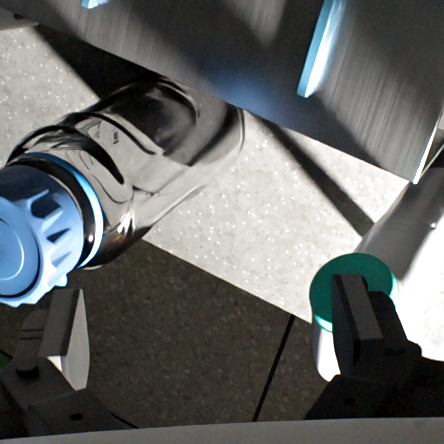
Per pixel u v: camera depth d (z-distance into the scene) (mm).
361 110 433
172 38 459
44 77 587
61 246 410
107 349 1884
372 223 532
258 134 541
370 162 440
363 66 425
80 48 569
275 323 1701
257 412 1790
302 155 535
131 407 1914
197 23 451
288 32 434
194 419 1858
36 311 258
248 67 448
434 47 409
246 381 1773
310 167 535
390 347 220
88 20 474
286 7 430
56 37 573
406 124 427
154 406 1888
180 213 581
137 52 469
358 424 65
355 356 231
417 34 410
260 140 542
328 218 542
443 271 525
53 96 589
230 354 1766
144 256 1765
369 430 64
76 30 479
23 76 593
